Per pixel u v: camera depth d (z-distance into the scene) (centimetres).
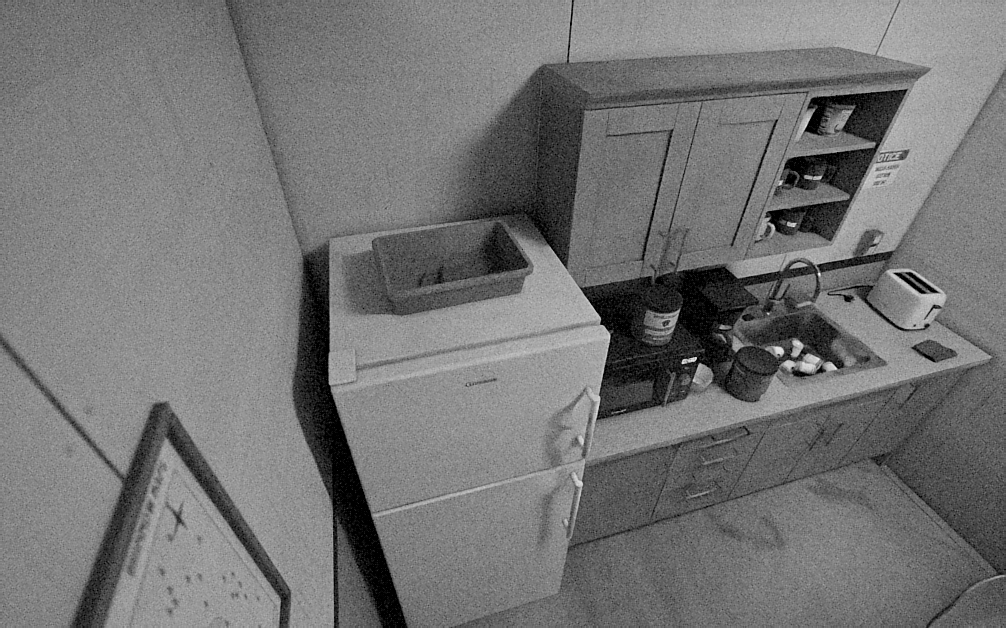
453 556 166.2
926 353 213.1
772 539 240.0
